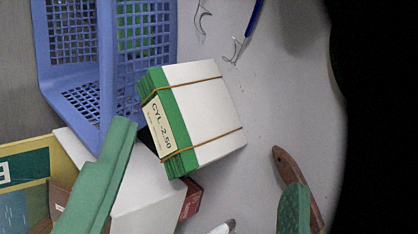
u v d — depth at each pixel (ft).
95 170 0.332
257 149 0.655
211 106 0.718
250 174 0.692
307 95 0.442
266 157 0.620
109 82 0.848
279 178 0.569
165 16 0.952
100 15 0.763
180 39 0.919
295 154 0.504
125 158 0.341
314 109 0.423
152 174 0.932
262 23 0.544
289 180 0.501
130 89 1.305
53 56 1.587
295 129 0.499
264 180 0.631
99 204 0.305
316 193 0.421
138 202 0.835
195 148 0.671
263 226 0.629
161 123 0.725
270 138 0.598
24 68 1.580
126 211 0.814
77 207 0.306
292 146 0.514
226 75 0.741
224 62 0.737
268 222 0.608
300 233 0.227
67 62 1.621
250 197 0.694
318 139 0.417
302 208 0.248
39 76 1.511
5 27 1.461
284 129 0.540
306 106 0.450
